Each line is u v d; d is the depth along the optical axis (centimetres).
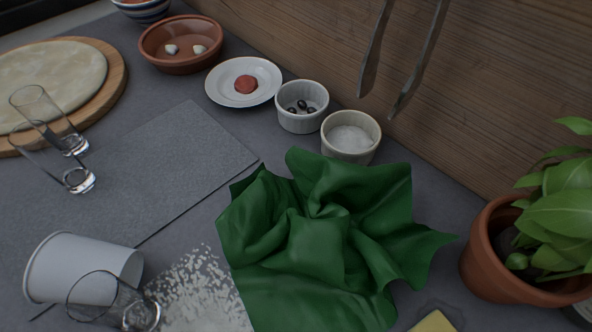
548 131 32.4
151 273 39.1
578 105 29.1
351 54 46.6
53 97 55.9
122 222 43.0
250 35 64.5
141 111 56.2
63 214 44.0
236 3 61.5
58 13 84.2
